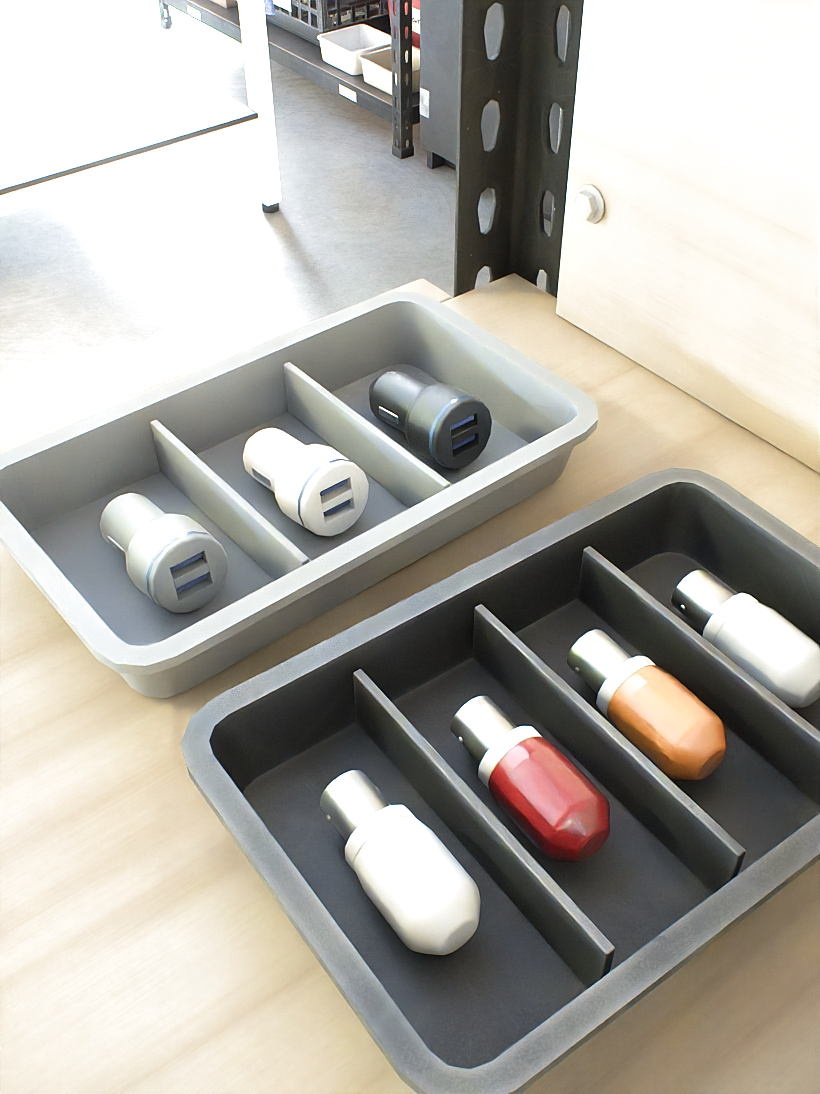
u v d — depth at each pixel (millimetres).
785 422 435
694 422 459
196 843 317
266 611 344
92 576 391
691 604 359
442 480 391
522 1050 245
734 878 275
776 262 407
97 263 2413
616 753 312
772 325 420
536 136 499
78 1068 272
